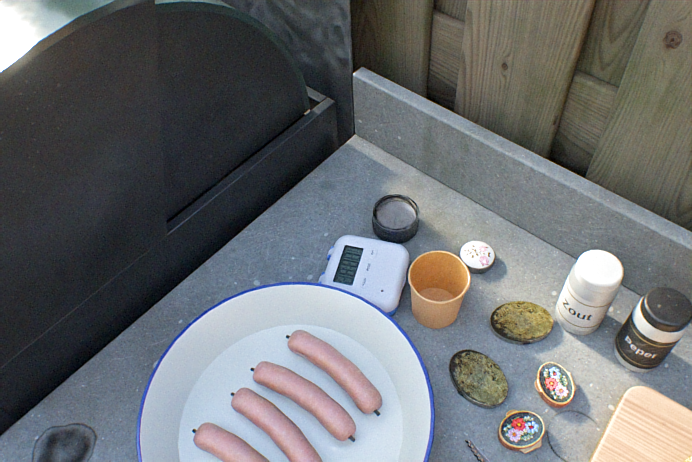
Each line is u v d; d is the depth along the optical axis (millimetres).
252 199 753
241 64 646
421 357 588
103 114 525
